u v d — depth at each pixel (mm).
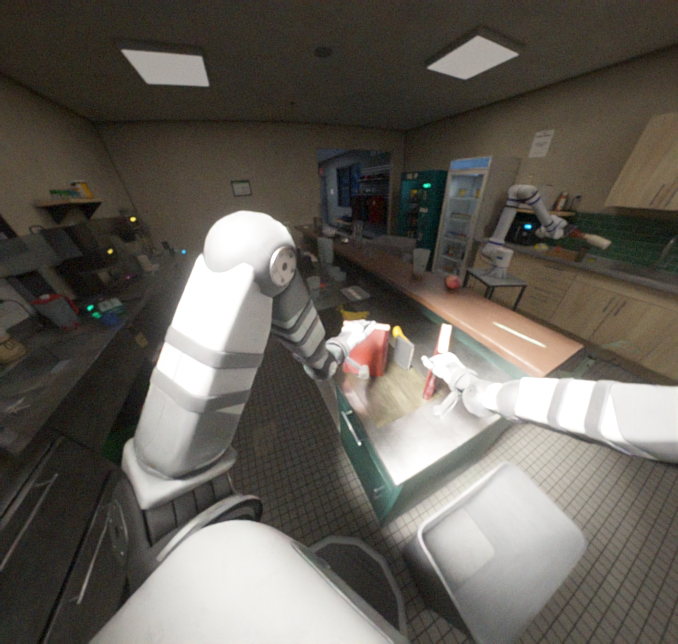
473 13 1204
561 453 1297
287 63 1703
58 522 619
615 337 1839
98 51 1294
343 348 488
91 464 802
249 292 176
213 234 172
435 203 3407
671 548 864
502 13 1194
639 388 163
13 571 480
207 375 165
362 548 833
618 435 162
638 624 700
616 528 952
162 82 1700
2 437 585
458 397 742
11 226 1237
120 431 1203
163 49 1330
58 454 692
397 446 610
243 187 3496
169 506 171
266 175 3550
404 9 1183
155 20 1125
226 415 197
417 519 1079
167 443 162
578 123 1963
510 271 2633
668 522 943
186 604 108
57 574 565
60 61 1325
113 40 1224
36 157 1515
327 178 8273
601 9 1119
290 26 1288
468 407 372
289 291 240
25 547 520
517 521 793
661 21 1168
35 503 578
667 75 1422
